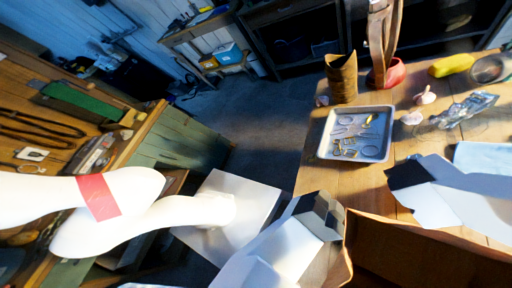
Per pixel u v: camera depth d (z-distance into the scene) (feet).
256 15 4.750
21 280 2.489
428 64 2.045
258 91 7.513
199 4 5.989
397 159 1.646
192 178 5.732
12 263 2.610
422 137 1.663
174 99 10.021
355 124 1.984
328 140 2.005
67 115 3.700
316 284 1.397
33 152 3.203
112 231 1.126
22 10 7.174
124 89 9.198
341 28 4.771
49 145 3.408
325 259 1.458
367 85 2.160
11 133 3.126
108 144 3.599
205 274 4.375
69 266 2.769
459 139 1.541
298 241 0.182
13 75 3.117
